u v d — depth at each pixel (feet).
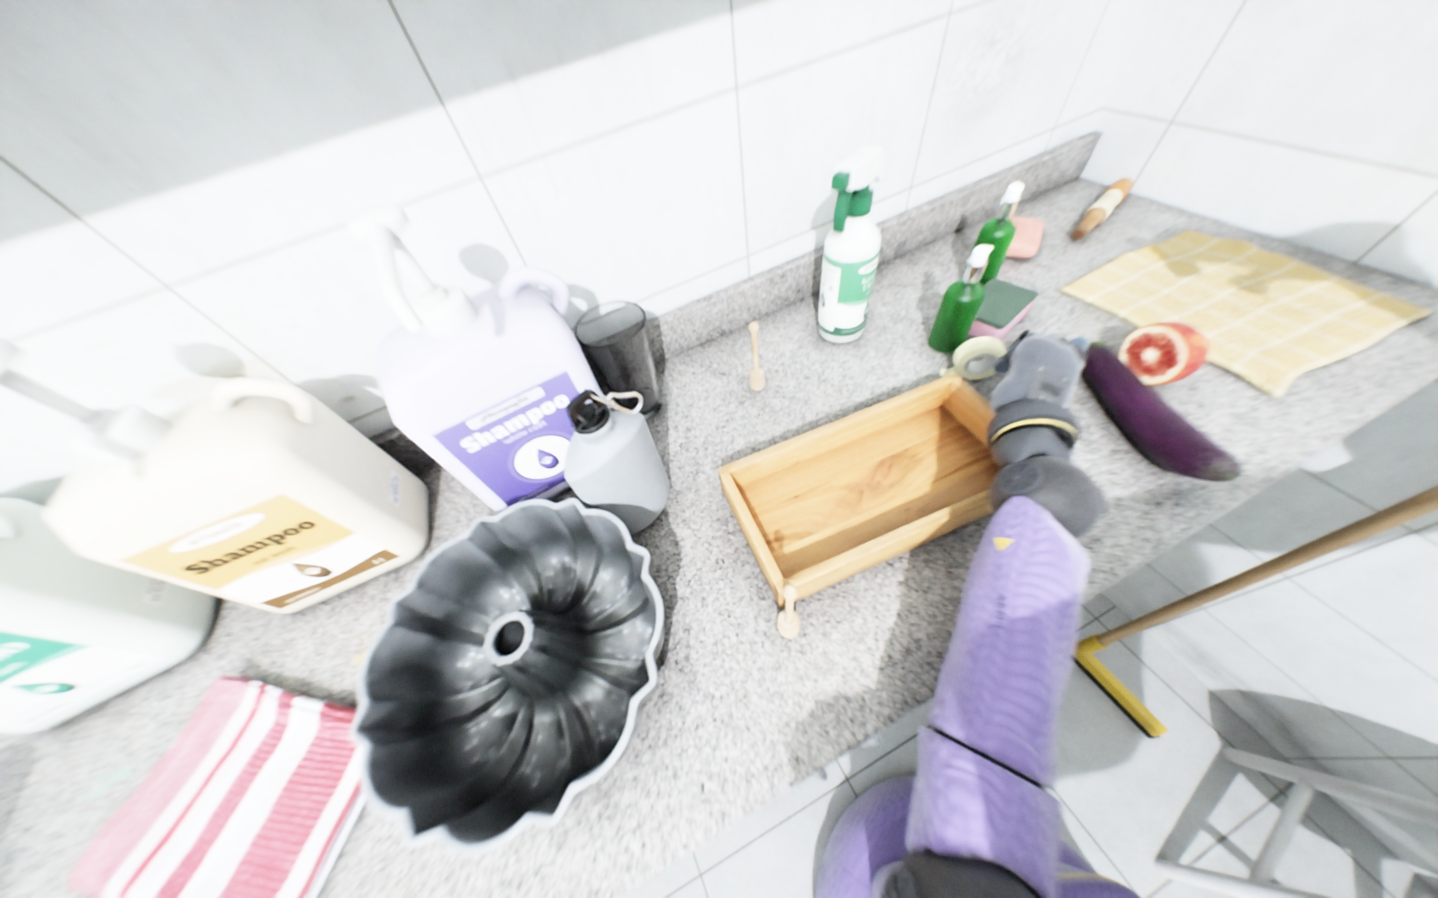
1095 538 1.361
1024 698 0.863
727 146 1.689
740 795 1.121
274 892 1.118
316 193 1.278
